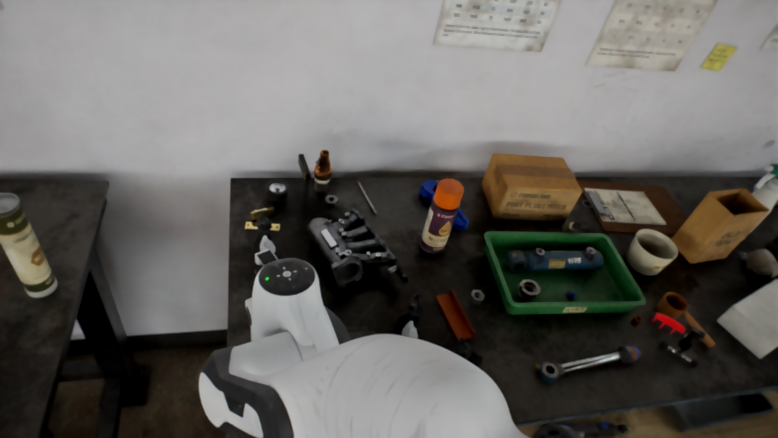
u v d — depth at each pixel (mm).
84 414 1720
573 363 1077
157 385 1834
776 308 1239
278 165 1430
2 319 969
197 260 1637
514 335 1137
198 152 1347
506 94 1407
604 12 1284
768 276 1423
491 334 1129
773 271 1391
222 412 528
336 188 1401
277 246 1216
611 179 1650
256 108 1288
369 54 1243
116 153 1301
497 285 1225
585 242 1354
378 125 1399
